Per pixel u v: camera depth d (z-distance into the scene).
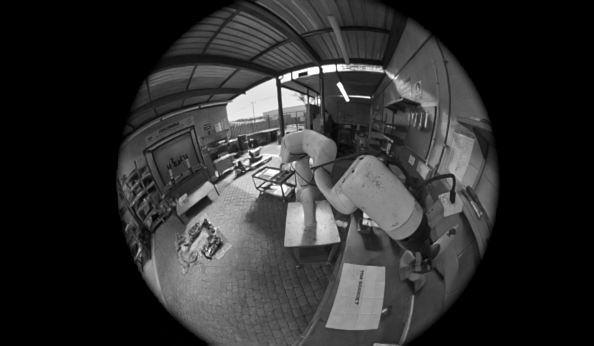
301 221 0.806
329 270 0.953
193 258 0.743
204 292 0.420
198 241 1.045
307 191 0.632
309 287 0.790
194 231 1.089
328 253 0.971
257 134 6.554
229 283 0.684
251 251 1.141
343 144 5.770
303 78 2.386
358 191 0.121
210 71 1.083
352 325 0.120
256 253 1.126
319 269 0.975
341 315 0.170
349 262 0.370
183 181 1.243
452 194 0.053
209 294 0.435
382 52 0.872
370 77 1.859
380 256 0.359
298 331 0.327
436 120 0.373
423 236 0.086
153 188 1.234
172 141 1.146
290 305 0.603
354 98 4.343
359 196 0.123
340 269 0.348
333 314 0.179
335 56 1.537
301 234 0.705
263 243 1.269
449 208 0.056
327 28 0.588
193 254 0.804
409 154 0.956
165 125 1.334
